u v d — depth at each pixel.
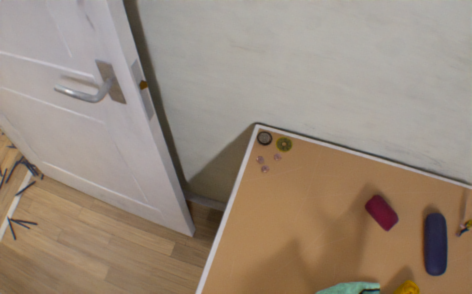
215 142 1.213
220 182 1.470
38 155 1.556
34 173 1.805
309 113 0.932
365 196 0.907
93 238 1.652
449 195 0.897
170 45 0.880
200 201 1.693
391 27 0.629
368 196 0.906
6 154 1.876
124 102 0.819
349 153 0.965
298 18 0.693
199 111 1.089
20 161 1.846
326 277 0.815
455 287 0.778
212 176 1.446
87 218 1.699
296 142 0.984
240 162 1.274
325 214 0.888
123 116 0.890
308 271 0.824
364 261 0.828
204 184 1.540
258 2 0.691
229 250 0.853
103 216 1.704
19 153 1.877
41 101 1.020
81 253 1.616
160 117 1.191
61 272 1.569
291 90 0.881
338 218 0.882
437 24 0.579
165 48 0.895
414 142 0.879
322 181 0.930
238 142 1.166
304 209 0.896
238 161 1.273
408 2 0.568
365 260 0.829
